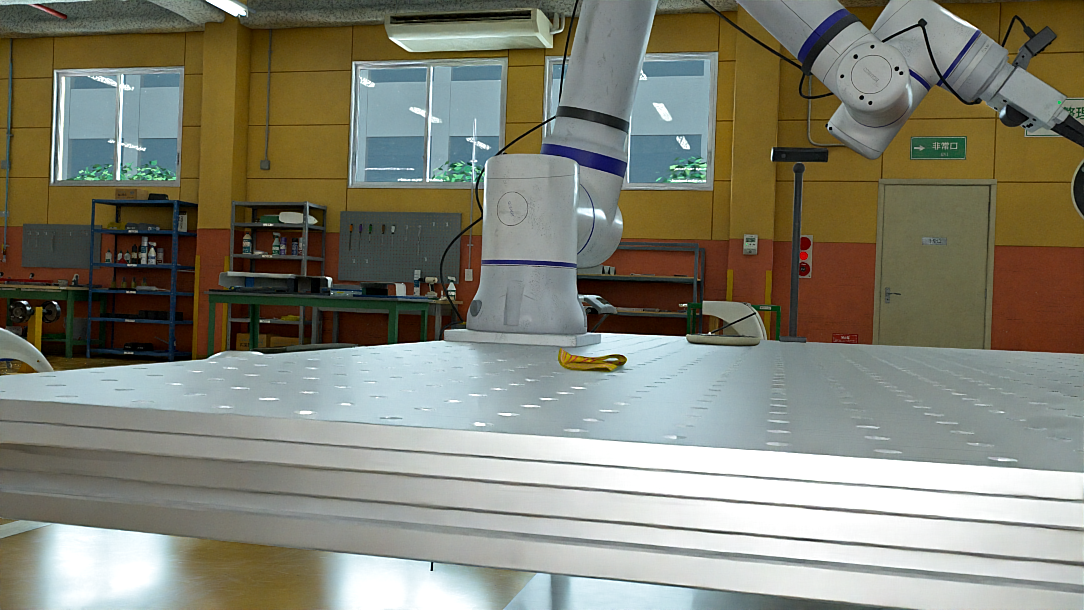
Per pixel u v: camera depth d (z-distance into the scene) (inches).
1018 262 361.36
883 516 17.69
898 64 54.58
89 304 438.97
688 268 391.04
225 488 20.79
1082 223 356.27
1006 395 33.30
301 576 109.25
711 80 390.25
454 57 415.96
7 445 22.00
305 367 34.24
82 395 22.69
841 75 55.80
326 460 19.78
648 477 18.28
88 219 460.00
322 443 19.77
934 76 60.43
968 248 365.96
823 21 56.52
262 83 438.16
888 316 372.74
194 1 408.69
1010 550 17.20
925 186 369.81
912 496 17.21
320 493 20.24
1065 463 17.54
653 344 69.03
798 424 22.18
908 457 17.56
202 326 431.40
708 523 18.41
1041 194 359.68
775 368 44.52
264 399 23.61
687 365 44.29
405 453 19.39
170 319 428.76
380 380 29.94
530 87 407.67
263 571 110.67
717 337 72.65
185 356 446.67
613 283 398.44
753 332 274.32
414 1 414.98
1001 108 61.07
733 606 73.18
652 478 18.26
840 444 18.99
